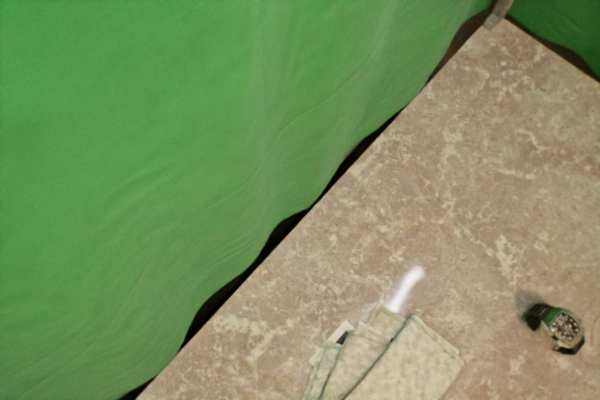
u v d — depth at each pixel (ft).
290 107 1.662
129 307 1.635
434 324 2.602
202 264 2.127
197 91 1.092
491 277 2.675
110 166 1.077
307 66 1.513
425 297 2.643
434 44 2.476
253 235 2.283
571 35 3.003
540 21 3.030
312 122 1.877
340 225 2.756
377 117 2.756
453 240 2.734
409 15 1.985
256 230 2.269
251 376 2.524
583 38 2.977
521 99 2.988
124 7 0.794
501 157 2.878
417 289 2.655
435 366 2.469
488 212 2.781
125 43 0.856
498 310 2.624
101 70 0.862
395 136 2.915
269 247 5.673
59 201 0.985
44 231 0.995
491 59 3.068
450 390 2.507
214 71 1.068
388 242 2.729
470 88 3.009
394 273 2.679
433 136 2.915
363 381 2.400
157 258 1.656
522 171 2.853
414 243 2.728
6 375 1.287
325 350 2.543
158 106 1.057
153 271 1.688
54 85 0.795
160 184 1.327
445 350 2.512
